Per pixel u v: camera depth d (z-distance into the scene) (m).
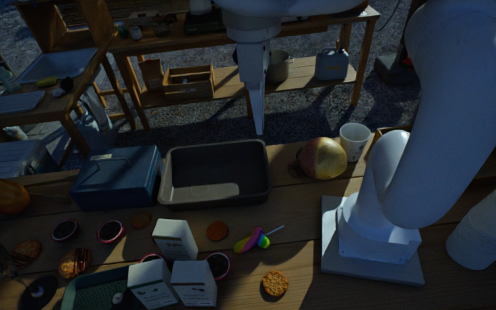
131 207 0.780
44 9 2.047
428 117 0.285
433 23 0.303
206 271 0.515
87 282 0.639
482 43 0.247
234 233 0.700
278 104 2.553
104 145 2.187
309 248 0.655
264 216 0.727
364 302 0.565
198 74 2.455
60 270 0.661
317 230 0.686
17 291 0.646
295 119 2.383
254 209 0.745
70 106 1.558
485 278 0.576
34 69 1.857
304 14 0.285
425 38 0.303
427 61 0.287
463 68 0.251
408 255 0.587
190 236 0.618
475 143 0.280
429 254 0.620
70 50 1.991
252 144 0.859
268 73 2.300
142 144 2.334
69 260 0.673
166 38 1.951
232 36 0.364
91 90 1.669
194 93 2.272
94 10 1.990
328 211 0.699
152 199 0.768
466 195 0.717
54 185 0.876
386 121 2.253
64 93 1.555
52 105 1.495
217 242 0.687
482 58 0.243
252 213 0.737
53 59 1.995
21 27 4.840
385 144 0.460
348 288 0.586
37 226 0.771
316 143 0.738
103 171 0.776
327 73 2.266
